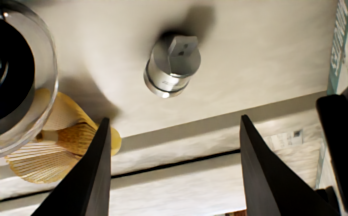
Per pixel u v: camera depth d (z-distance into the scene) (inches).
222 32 10.56
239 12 9.81
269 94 15.14
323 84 14.99
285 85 14.55
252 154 7.31
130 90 13.05
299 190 6.34
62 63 10.85
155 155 20.78
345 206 9.20
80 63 10.99
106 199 7.66
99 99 13.35
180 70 9.86
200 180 24.25
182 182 24.02
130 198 26.49
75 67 11.15
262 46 11.58
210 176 23.57
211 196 30.70
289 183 6.47
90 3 8.68
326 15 10.52
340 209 20.74
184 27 10.08
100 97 13.22
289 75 13.77
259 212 7.06
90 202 6.33
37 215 5.98
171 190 25.94
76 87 12.29
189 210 36.51
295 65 13.10
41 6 8.54
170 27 9.99
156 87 10.62
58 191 6.38
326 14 10.47
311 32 11.24
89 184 6.50
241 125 8.09
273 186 6.42
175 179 22.92
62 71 11.25
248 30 10.65
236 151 22.44
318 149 24.93
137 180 23.17
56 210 6.05
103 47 10.40
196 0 9.12
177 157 21.80
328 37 11.65
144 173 23.18
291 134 20.74
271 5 9.73
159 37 10.34
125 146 19.75
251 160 7.39
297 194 6.27
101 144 7.36
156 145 19.38
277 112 18.23
